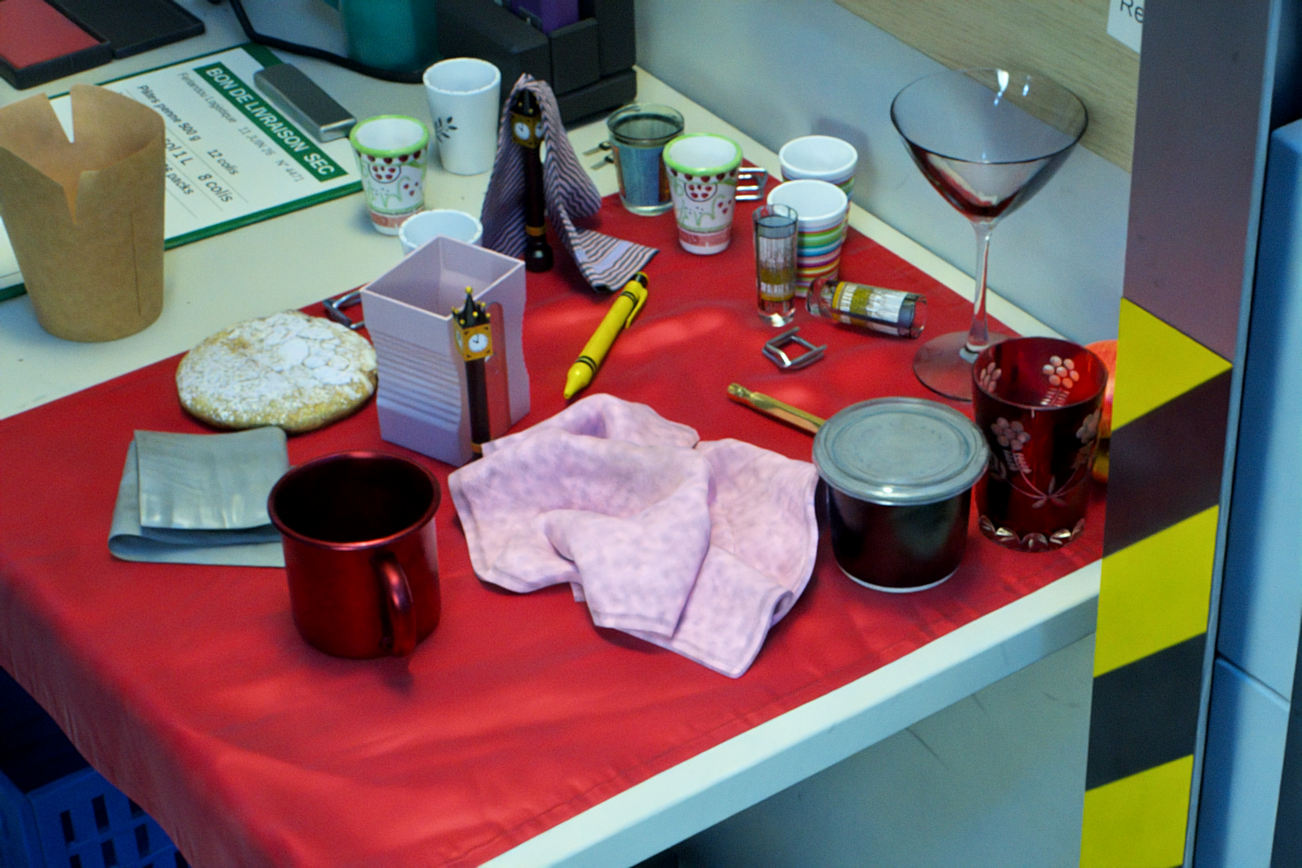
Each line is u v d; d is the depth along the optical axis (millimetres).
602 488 1702
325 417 1785
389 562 1582
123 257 1822
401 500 1647
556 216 1905
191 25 2169
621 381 1838
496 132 2021
